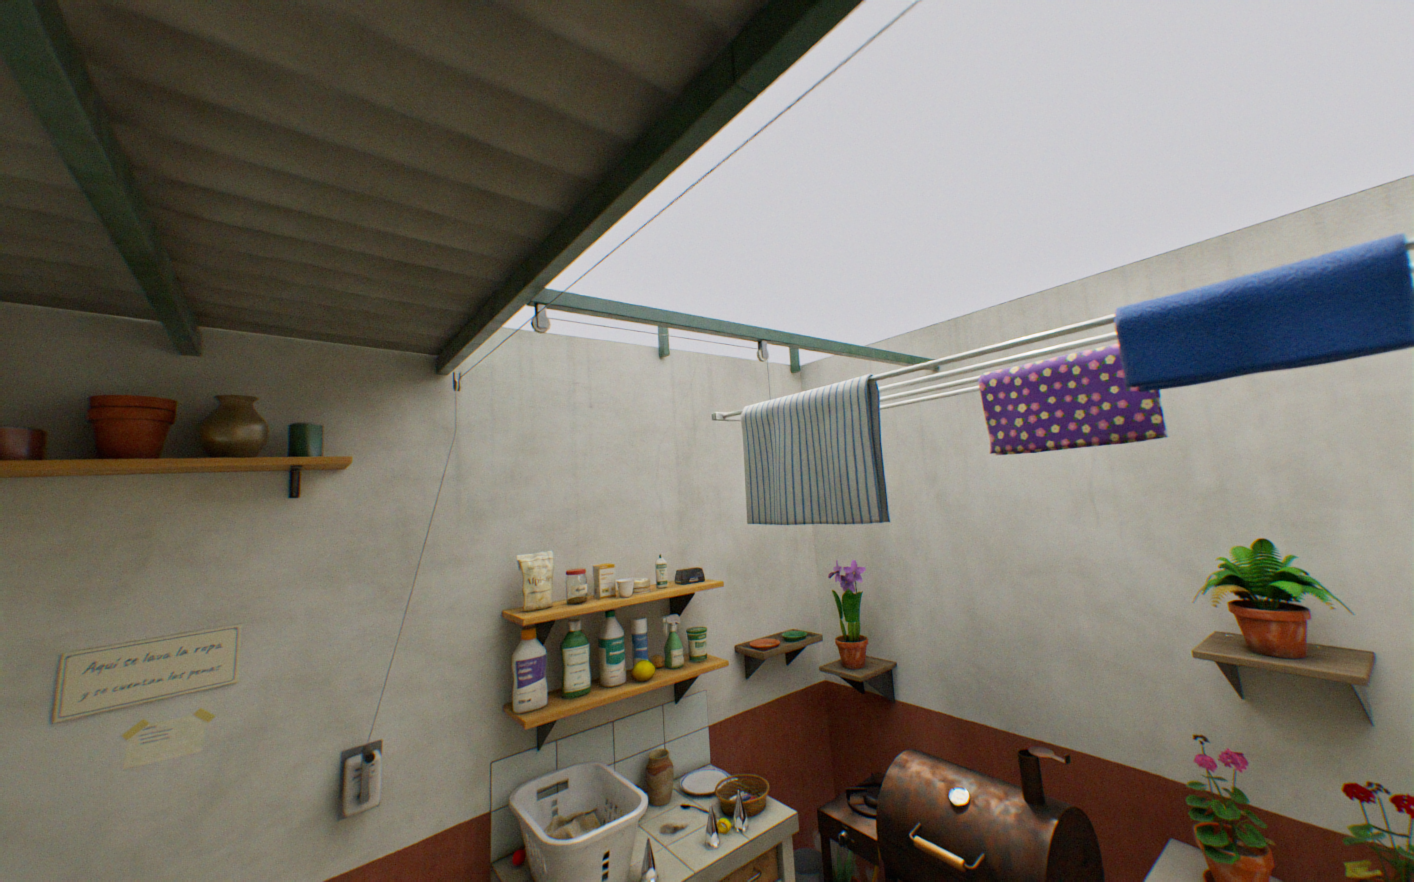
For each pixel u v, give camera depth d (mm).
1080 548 1986
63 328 1428
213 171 920
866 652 2694
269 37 670
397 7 637
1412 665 1427
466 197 1029
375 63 723
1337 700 1517
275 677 1569
